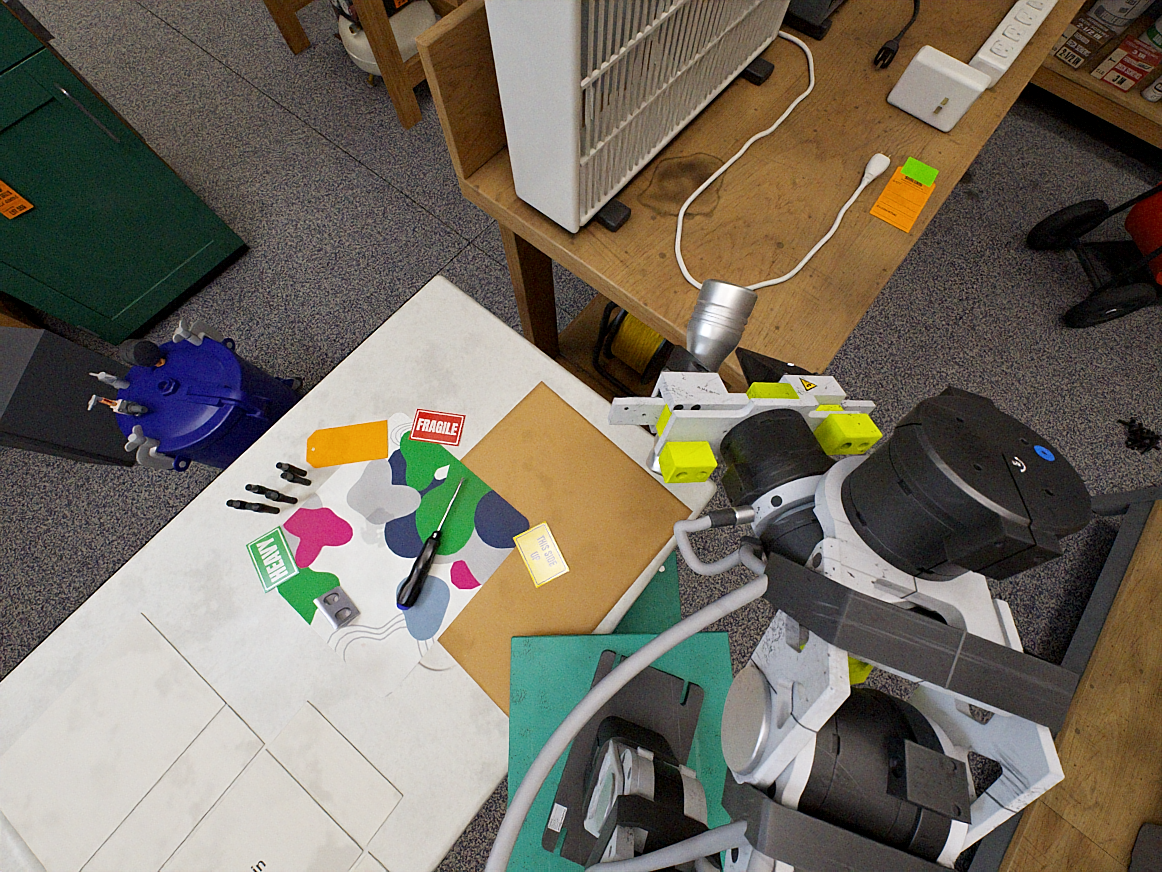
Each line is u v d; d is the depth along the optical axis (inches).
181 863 18.78
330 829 19.23
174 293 56.86
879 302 61.44
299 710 20.57
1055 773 5.11
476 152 23.40
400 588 21.74
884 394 57.34
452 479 23.93
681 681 19.54
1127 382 58.23
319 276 61.80
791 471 9.26
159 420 38.94
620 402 10.66
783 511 9.46
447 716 20.68
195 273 57.37
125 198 47.29
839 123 25.63
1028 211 66.54
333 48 75.49
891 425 56.09
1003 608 6.49
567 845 17.73
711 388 10.98
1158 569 43.49
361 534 23.03
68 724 20.27
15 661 47.09
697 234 23.16
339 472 23.99
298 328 59.36
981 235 65.07
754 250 22.90
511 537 23.06
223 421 39.53
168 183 49.22
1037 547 5.06
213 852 18.92
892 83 26.68
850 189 24.18
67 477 53.10
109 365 49.80
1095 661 41.08
